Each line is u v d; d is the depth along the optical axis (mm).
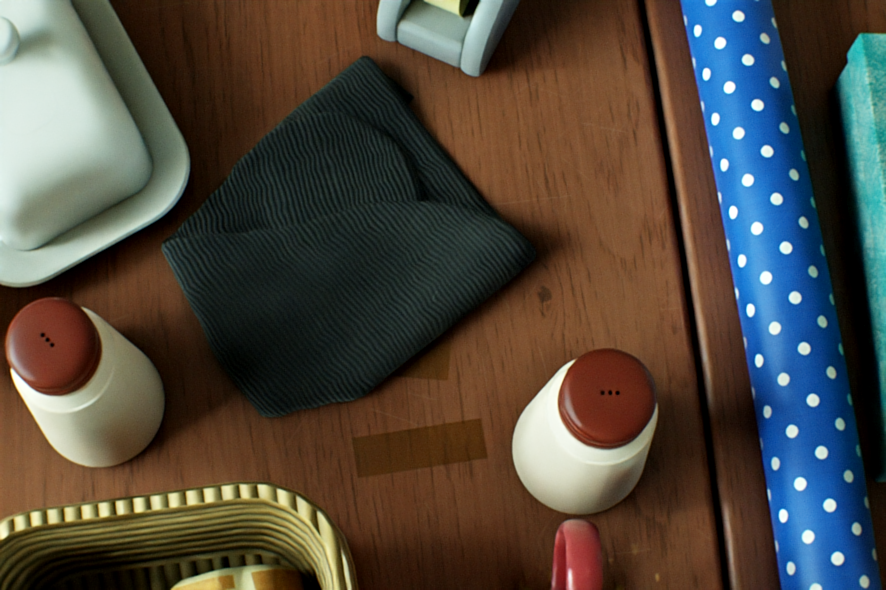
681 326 696
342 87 715
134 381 626
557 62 735
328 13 740
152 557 639
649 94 732
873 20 752
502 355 689
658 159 721
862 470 643
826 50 744
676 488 672
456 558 660
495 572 659
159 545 628
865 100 677
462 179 711
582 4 746
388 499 668
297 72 730
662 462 676
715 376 689
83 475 666
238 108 723
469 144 720
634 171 719
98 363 586
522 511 668
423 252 692
